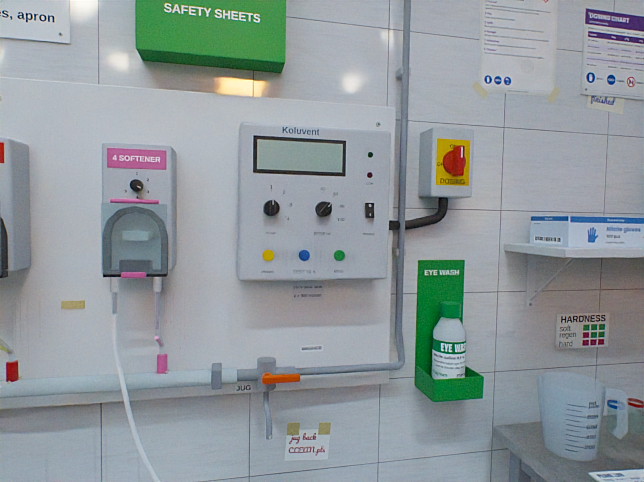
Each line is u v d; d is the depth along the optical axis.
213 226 0.888
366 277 0.875
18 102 0.802
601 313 1.136
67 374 0.843
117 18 0.857
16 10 0.815
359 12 0.960
